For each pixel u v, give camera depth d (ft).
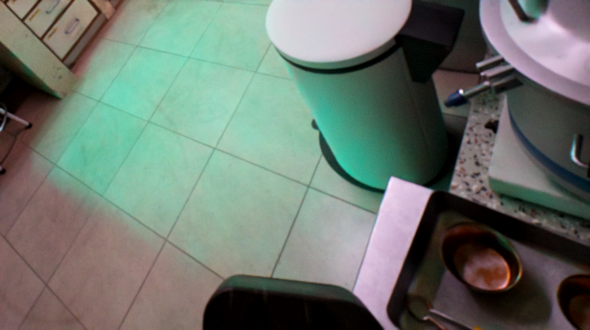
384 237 1.851
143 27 8.754
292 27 3.644
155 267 5.181
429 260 1.716
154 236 5.466
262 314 0.383
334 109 3.708
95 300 5.297
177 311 4.709
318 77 3.465
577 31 1.803
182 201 5.596
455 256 1.672
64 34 8.899
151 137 6.627
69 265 5.836
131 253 5.473
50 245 6.235
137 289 5.113
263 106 5.934
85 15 9.215
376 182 4.356
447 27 3.025
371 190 4.490
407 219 1.851
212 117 6.271
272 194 5.037
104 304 5.201
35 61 8.052
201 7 8.190
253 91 6.199
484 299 1.558
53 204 6.751
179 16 8.363
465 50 4.567
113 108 7.550
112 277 5.386
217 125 6.127
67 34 8.947
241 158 5.571
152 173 6.153
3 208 7.288
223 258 4.835
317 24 3.516
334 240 4.378
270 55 6.489
